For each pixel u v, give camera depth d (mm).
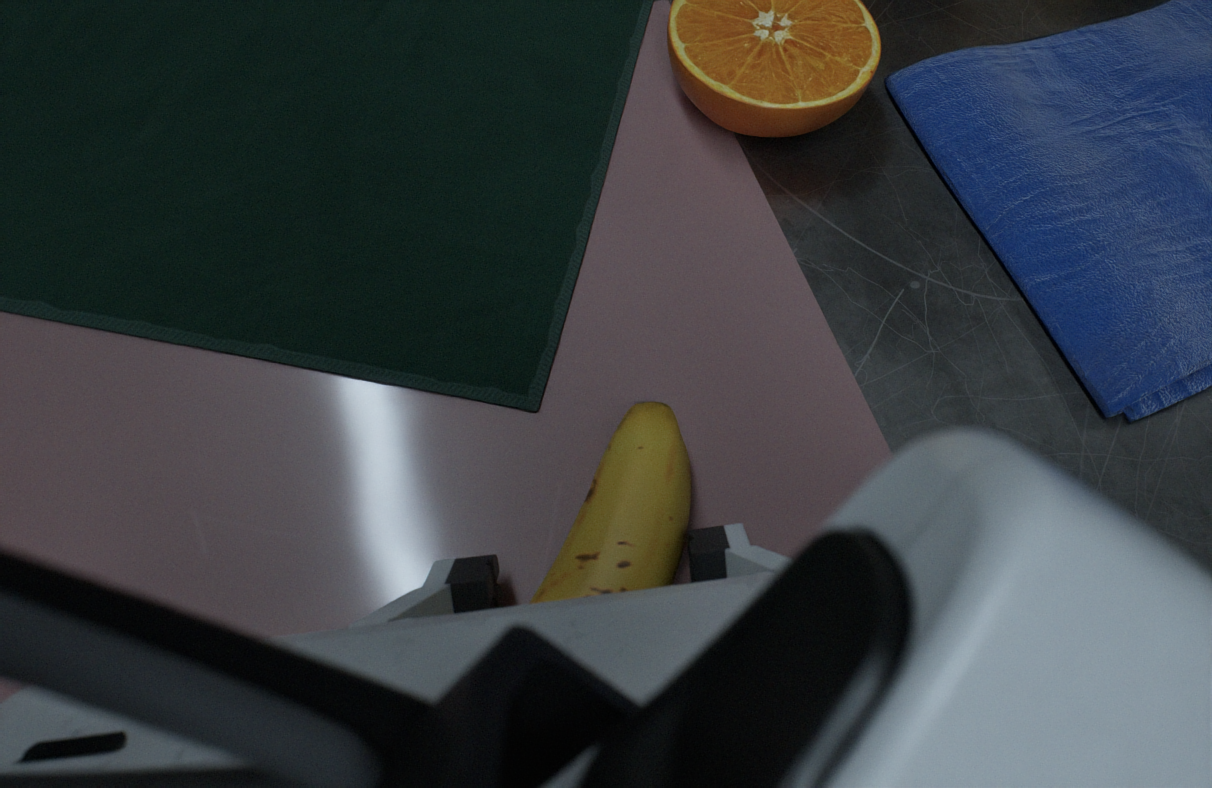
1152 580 53
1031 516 51
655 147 299
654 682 142
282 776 62
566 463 244
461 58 302
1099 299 285
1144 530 58
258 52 291
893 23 346
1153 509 265
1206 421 283
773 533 244
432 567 210
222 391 239
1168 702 51
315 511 228
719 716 60
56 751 133
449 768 59
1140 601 52
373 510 231
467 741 61
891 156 314
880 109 324
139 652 57
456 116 291
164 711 56
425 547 228
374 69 295
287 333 248
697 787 57
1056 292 288
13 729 139
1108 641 50
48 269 246
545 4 320
